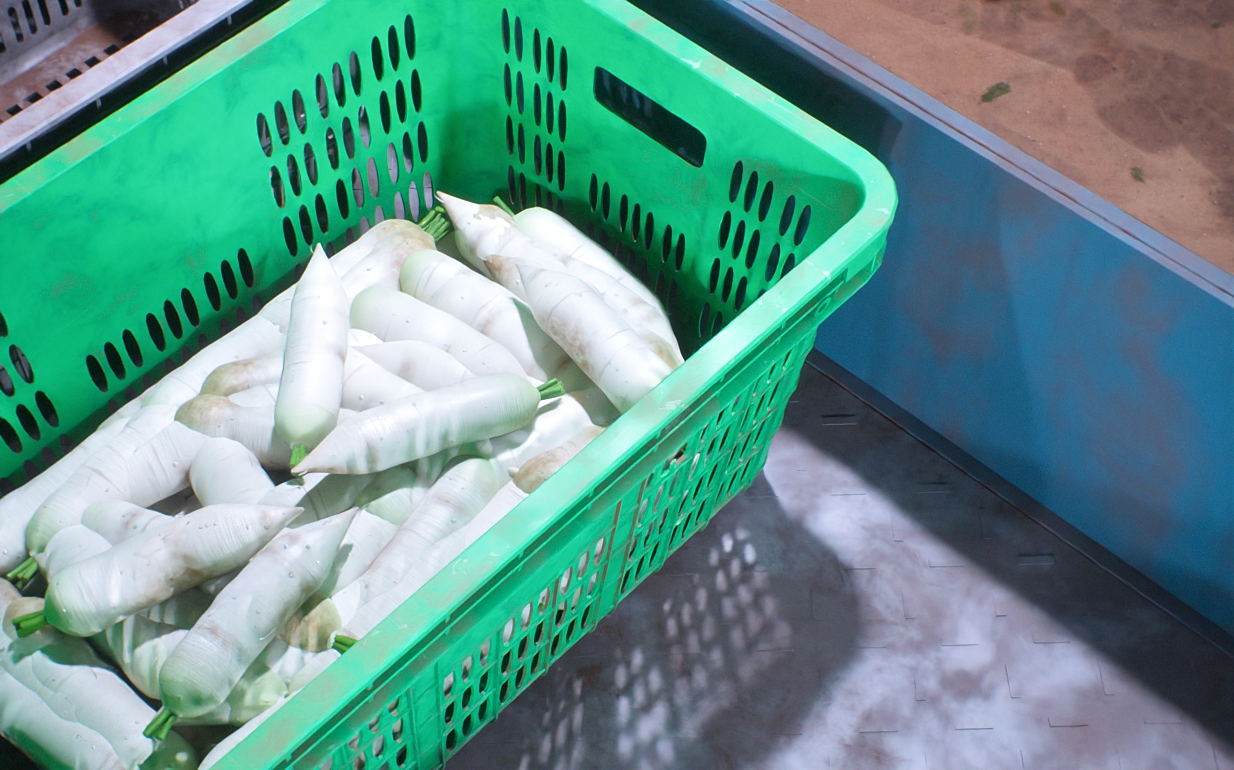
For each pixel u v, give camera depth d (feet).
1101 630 4.641
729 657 4.595
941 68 9.210
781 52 4.481
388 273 4.706
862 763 4.420
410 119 4.892
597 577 4.326
